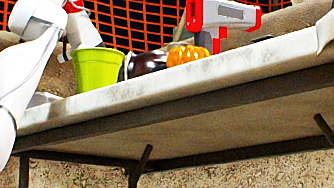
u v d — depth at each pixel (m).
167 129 1.829
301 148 1.920
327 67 1.231
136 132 1.874
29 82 1.534
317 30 1.178
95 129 1.701
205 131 1.849
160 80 1.468
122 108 1.598
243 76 1.325
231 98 1.388
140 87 1.513
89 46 2.037
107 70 1.786
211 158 2.163
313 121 1.711
